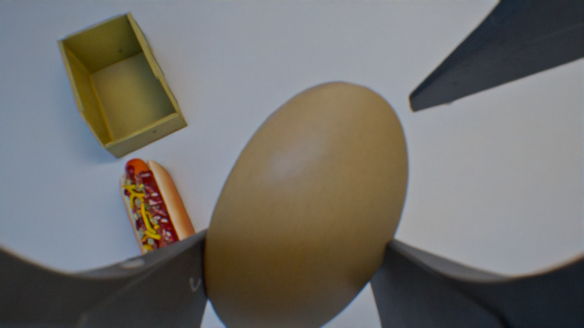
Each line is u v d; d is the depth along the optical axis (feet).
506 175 1.323
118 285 0.218
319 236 0.328
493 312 0.185
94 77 1.588
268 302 0.366
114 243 1.267
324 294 0.365
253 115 1.484
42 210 1.333
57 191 1.366
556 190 1.289
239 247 0.349
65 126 1.498
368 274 0.379
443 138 1.402
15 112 1.542
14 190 1.375
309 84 1.543
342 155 0.318
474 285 0.205
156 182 1.194
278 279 0.348
